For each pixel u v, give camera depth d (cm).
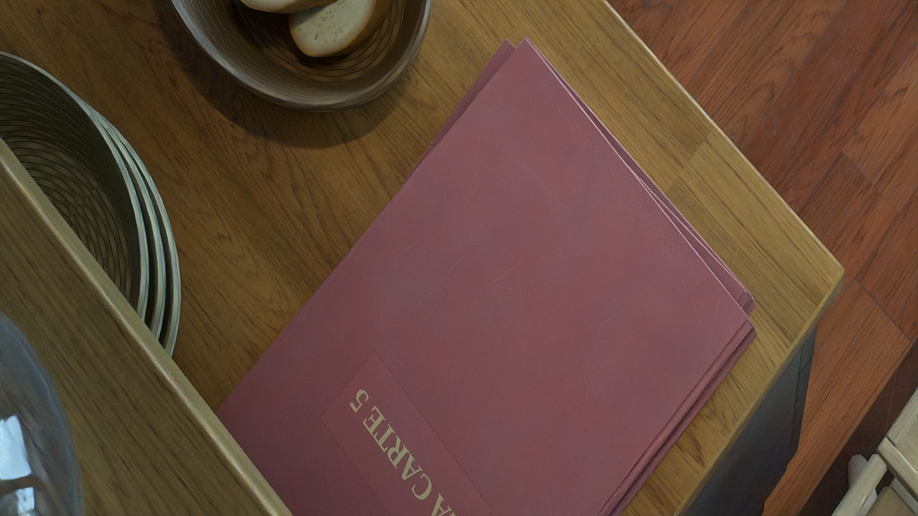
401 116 108.4
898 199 199.0
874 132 201.0
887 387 193.5
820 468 191.3
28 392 58.1
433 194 103.4
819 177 199.7
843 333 195.1
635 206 103.0
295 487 99.1
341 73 108.6
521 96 104.9
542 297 101.7
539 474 99.1
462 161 103.9
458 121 104.5
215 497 57.2
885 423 192.5
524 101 104.8
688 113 108.2
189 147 108.1
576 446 99.5
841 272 105.5
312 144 108.0
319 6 107.5
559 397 100.2
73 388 58.1
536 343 101.0
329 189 107.3
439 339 101.2
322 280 105.8
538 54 105.6
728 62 203.4
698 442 103.0
